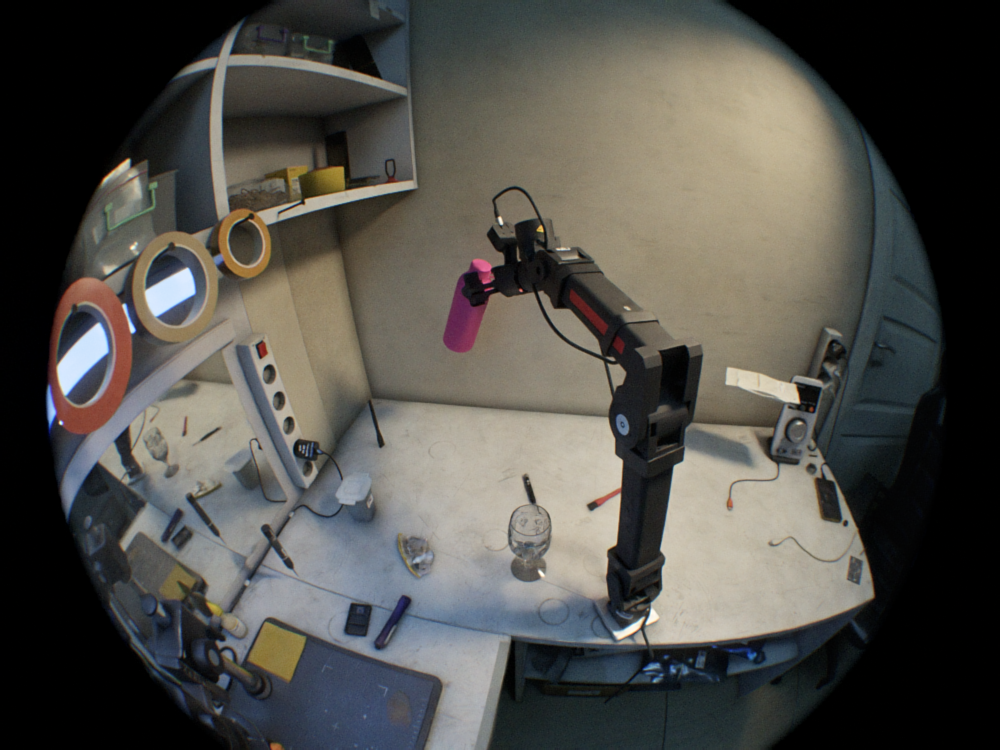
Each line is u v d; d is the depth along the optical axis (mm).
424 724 388
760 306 766
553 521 737
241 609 532
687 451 882
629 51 525
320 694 409
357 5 384
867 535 731
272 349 687
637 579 461
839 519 600
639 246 768
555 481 832
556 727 860
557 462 884
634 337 374
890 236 515
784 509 679
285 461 734
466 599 595
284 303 707
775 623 461
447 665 489
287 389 745
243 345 579
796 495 705
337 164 702
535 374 1000
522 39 554
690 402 386
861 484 750
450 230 832
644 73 549
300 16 343
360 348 1063
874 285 610
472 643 523
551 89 615
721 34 418
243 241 560
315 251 800
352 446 956
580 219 764
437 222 826
